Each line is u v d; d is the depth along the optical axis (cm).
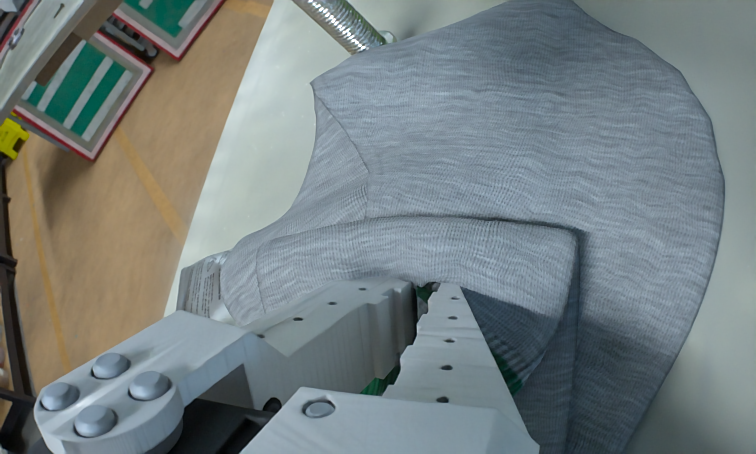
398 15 21.6
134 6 241.5
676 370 11.0
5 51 237.7
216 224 23.2
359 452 6.4
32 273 284.7
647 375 11.1
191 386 7.6
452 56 16.7
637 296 11.9
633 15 15.0
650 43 14.4
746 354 10.1
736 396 9.9
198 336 8.6
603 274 12.7
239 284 17.1
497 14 16.5
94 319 215.4
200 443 7.3
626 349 11.6
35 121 257.8
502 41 16.2
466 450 6.2
